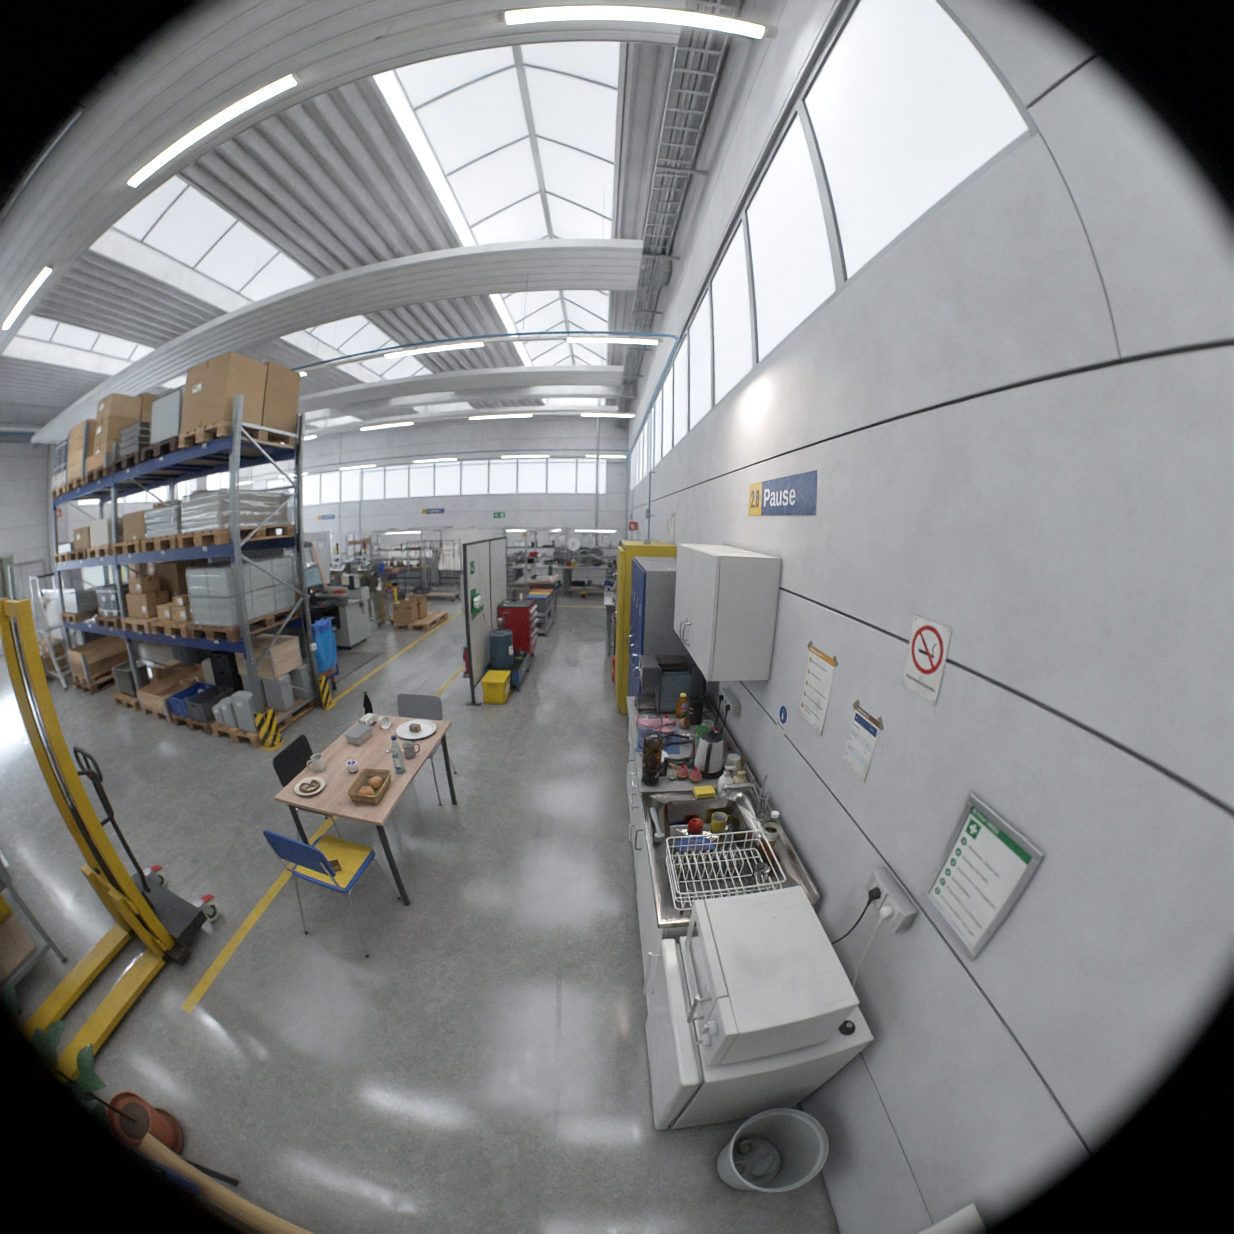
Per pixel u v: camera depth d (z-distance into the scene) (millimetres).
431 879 2168
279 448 3553
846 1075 667
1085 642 422
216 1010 784
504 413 9863
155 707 3130
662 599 3053
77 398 3578
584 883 2282
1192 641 207
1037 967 319
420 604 8358
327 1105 610
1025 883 432
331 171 2125
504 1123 766
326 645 4620
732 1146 526
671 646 3124
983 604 691
